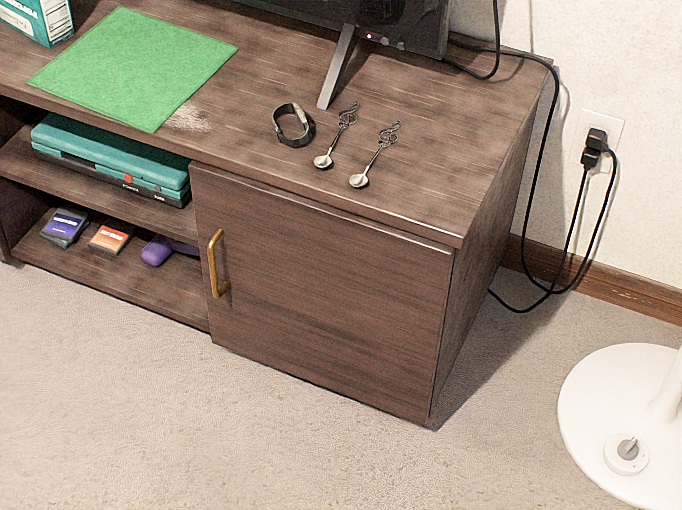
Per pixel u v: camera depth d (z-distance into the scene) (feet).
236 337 5.242
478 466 5.142
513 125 4.479
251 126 4.440
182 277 5.641
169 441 5.208
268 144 4.361
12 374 5.476
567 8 4.696
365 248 4.266
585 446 5.166
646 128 4.978
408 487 5.053
